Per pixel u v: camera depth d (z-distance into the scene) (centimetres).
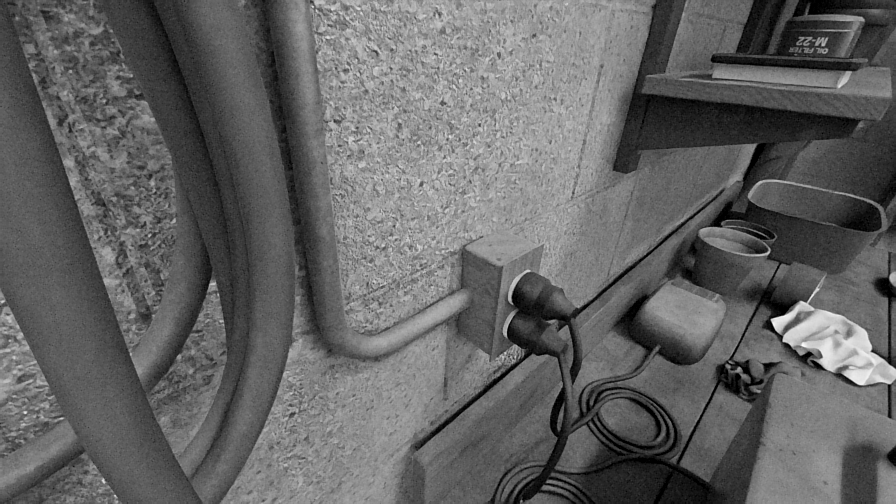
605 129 44.5
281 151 19.4
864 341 60.1
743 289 80.3
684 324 60.0
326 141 20.9
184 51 10.6
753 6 66.4
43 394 16.3
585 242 53.6
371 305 28.3
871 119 30.6
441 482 40.0
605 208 54.1
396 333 29.2
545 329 32.1
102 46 13.6
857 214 96.6
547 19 30.0
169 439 21.1
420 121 25.0
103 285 8.4
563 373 30.7
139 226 16.5
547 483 43.3
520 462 45.9
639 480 44.5
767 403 32.7
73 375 8.2
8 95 6.2
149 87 11.4
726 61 38.5
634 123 46.7
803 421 30.8
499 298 31.5
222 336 21.0
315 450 30.1
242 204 11.7
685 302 65.1
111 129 14.6
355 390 30.7
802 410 31.7
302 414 27.6
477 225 33.9
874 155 180.1
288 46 16.2
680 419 51.9
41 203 6.9
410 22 21.8
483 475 44.4
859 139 182.1
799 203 105.2
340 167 22.2
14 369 15.3
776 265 89.6
